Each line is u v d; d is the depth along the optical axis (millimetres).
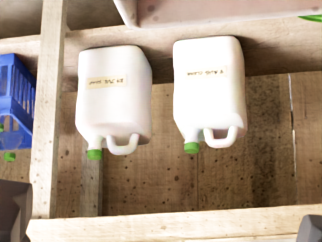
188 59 2259
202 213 1922
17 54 2393
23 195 101
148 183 2562
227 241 1874
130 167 2597
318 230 101
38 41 2314
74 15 2627
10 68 2359
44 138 2122
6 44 2333
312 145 2487
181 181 2540
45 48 2232
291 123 2530
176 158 2573
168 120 2631
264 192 2463
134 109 2248
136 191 2561
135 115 2242
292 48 2344
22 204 101
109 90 2281
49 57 2217
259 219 1885
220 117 2195
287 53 2375
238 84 2224
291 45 2326
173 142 2597
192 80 2234
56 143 2136
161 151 2594
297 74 2590
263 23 2206
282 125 2534
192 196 2512
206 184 2516
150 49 2360
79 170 2634
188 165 2555
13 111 2299
